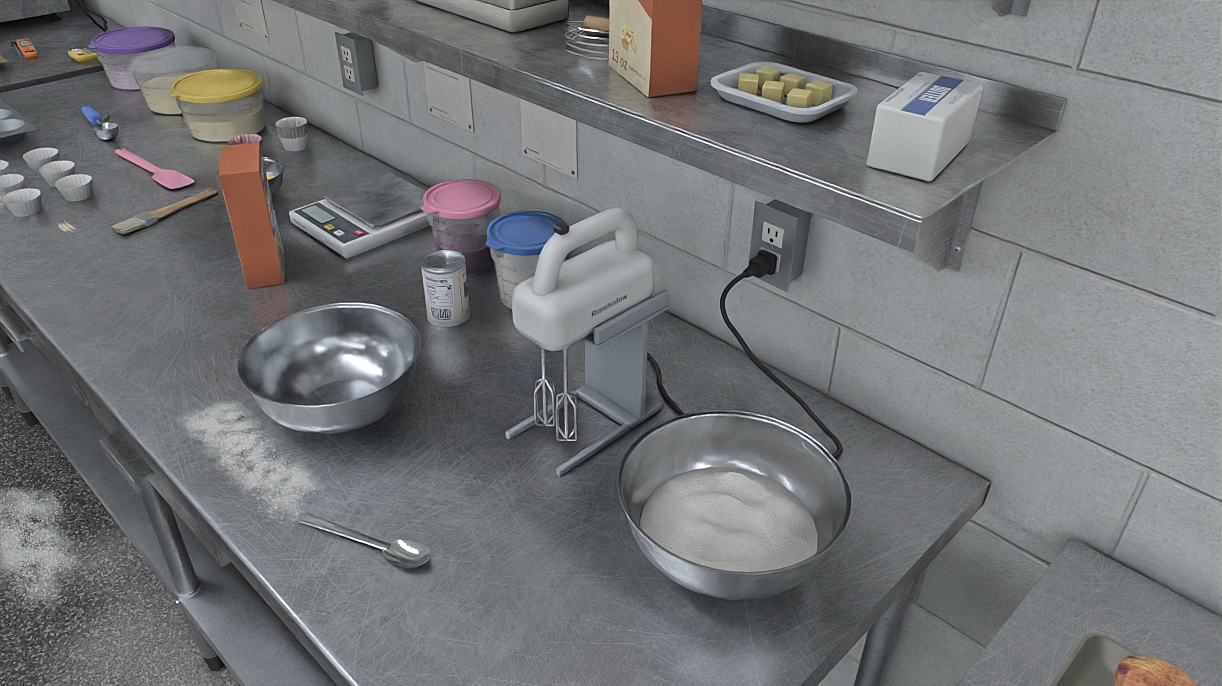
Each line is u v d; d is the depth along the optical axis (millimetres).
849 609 1012
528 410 1292
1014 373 1104
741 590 948
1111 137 921
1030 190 1001
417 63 1750
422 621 994
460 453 1216
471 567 1056
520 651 963
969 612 1309
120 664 1982
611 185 1491
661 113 986
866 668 1379
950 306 1130
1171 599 1041
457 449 1223
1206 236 896
